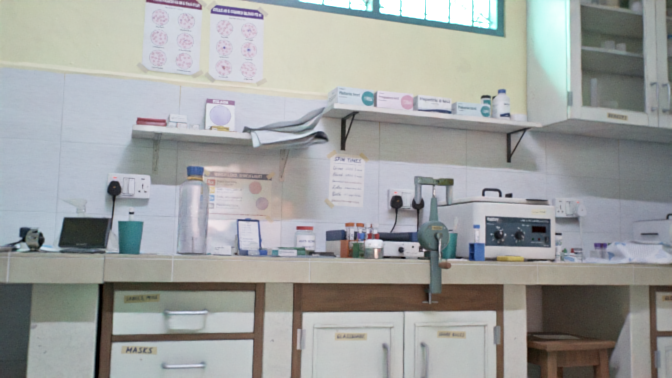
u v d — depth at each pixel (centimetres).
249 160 254.2
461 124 273.8
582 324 263.9
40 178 230.3
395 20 281.5
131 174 237.2
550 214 238.5
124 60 243.7
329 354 202.9
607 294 251.4
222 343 193.0
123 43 244.1
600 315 254.4
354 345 205.7
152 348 186.7
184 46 250.5
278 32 263.5
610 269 232.6
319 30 269.1
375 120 269.5
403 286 212.6
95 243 180.2
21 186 228.1
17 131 229.3
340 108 248.9
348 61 272.0
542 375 230.3
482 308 220.9
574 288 269.6
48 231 229.6
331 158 264.7
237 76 256.1
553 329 281.0
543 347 228.4
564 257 261.7
